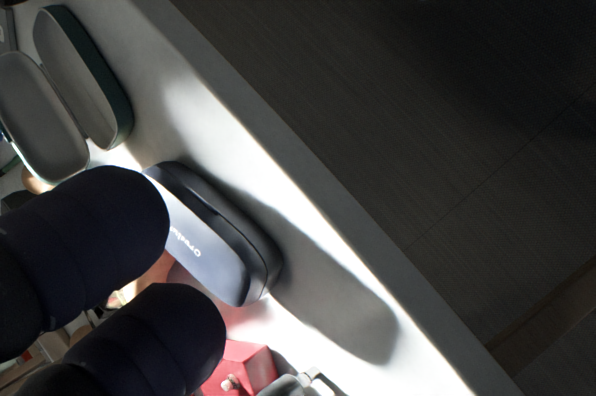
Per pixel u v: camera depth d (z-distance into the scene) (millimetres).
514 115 975
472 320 1221
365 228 460
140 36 543
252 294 514
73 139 666
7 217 68
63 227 66
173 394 78
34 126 665
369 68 1167
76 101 658
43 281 65
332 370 528
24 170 797
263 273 501
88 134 648
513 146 999
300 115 1367
